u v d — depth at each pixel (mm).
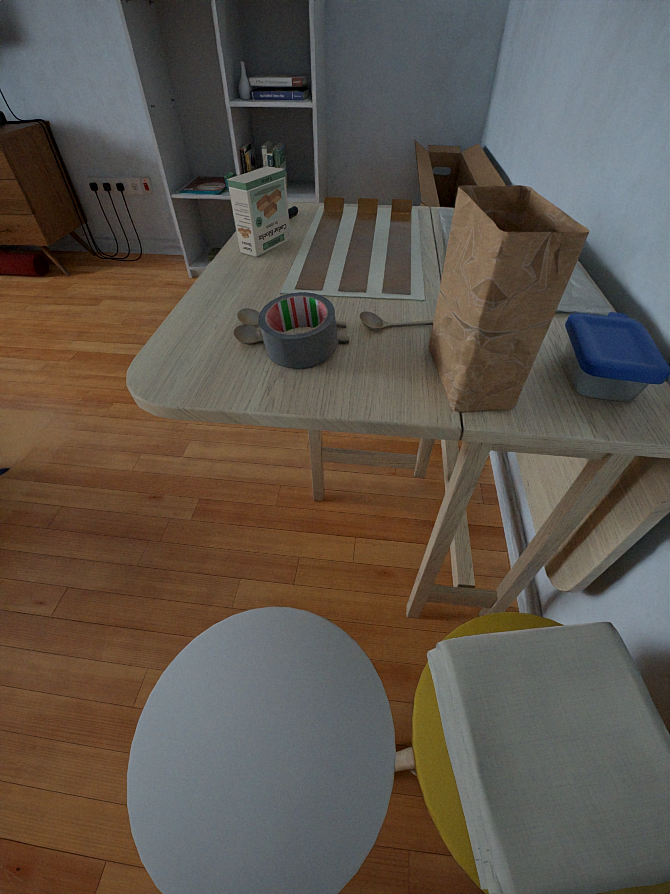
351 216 930
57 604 1037
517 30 1486
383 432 468
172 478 1328
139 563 1119
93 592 1060
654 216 648
